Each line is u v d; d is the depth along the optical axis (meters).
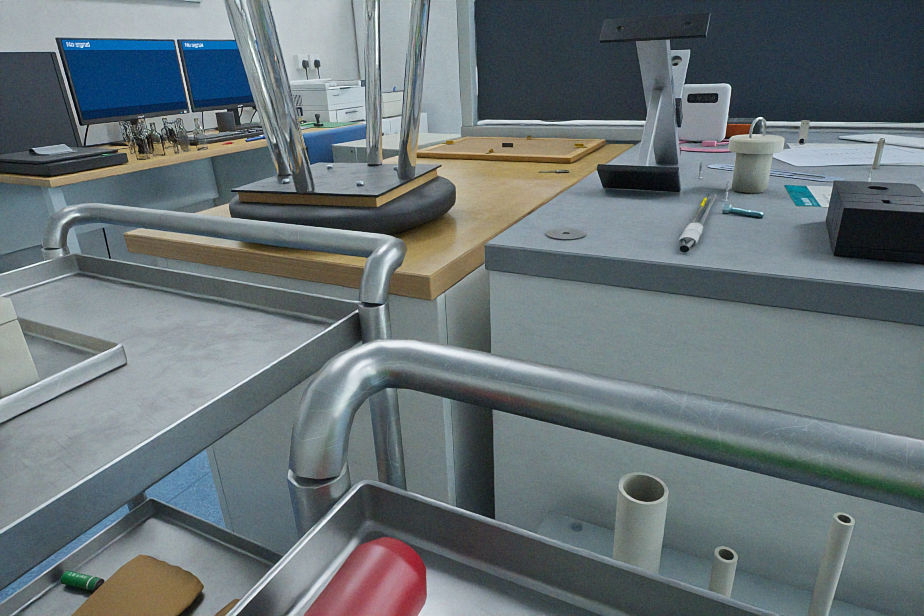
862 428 0.184
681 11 1.172
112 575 0.664
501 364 0.232
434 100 3.907
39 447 0.343
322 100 3.152
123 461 0.297
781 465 0.186
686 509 0.533
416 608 0.186
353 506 0.236
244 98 2.997
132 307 0.544
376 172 0.742
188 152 2.201
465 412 0.648
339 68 3.928
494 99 1.415
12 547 0.255
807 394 0.447
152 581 0.647
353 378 0.236
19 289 0.596
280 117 0.601
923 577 0.458
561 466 0.581
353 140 2.191
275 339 0.467
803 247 0.471
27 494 0.305
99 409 0.380
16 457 0.335
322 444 0.225
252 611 0.192
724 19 1.144
